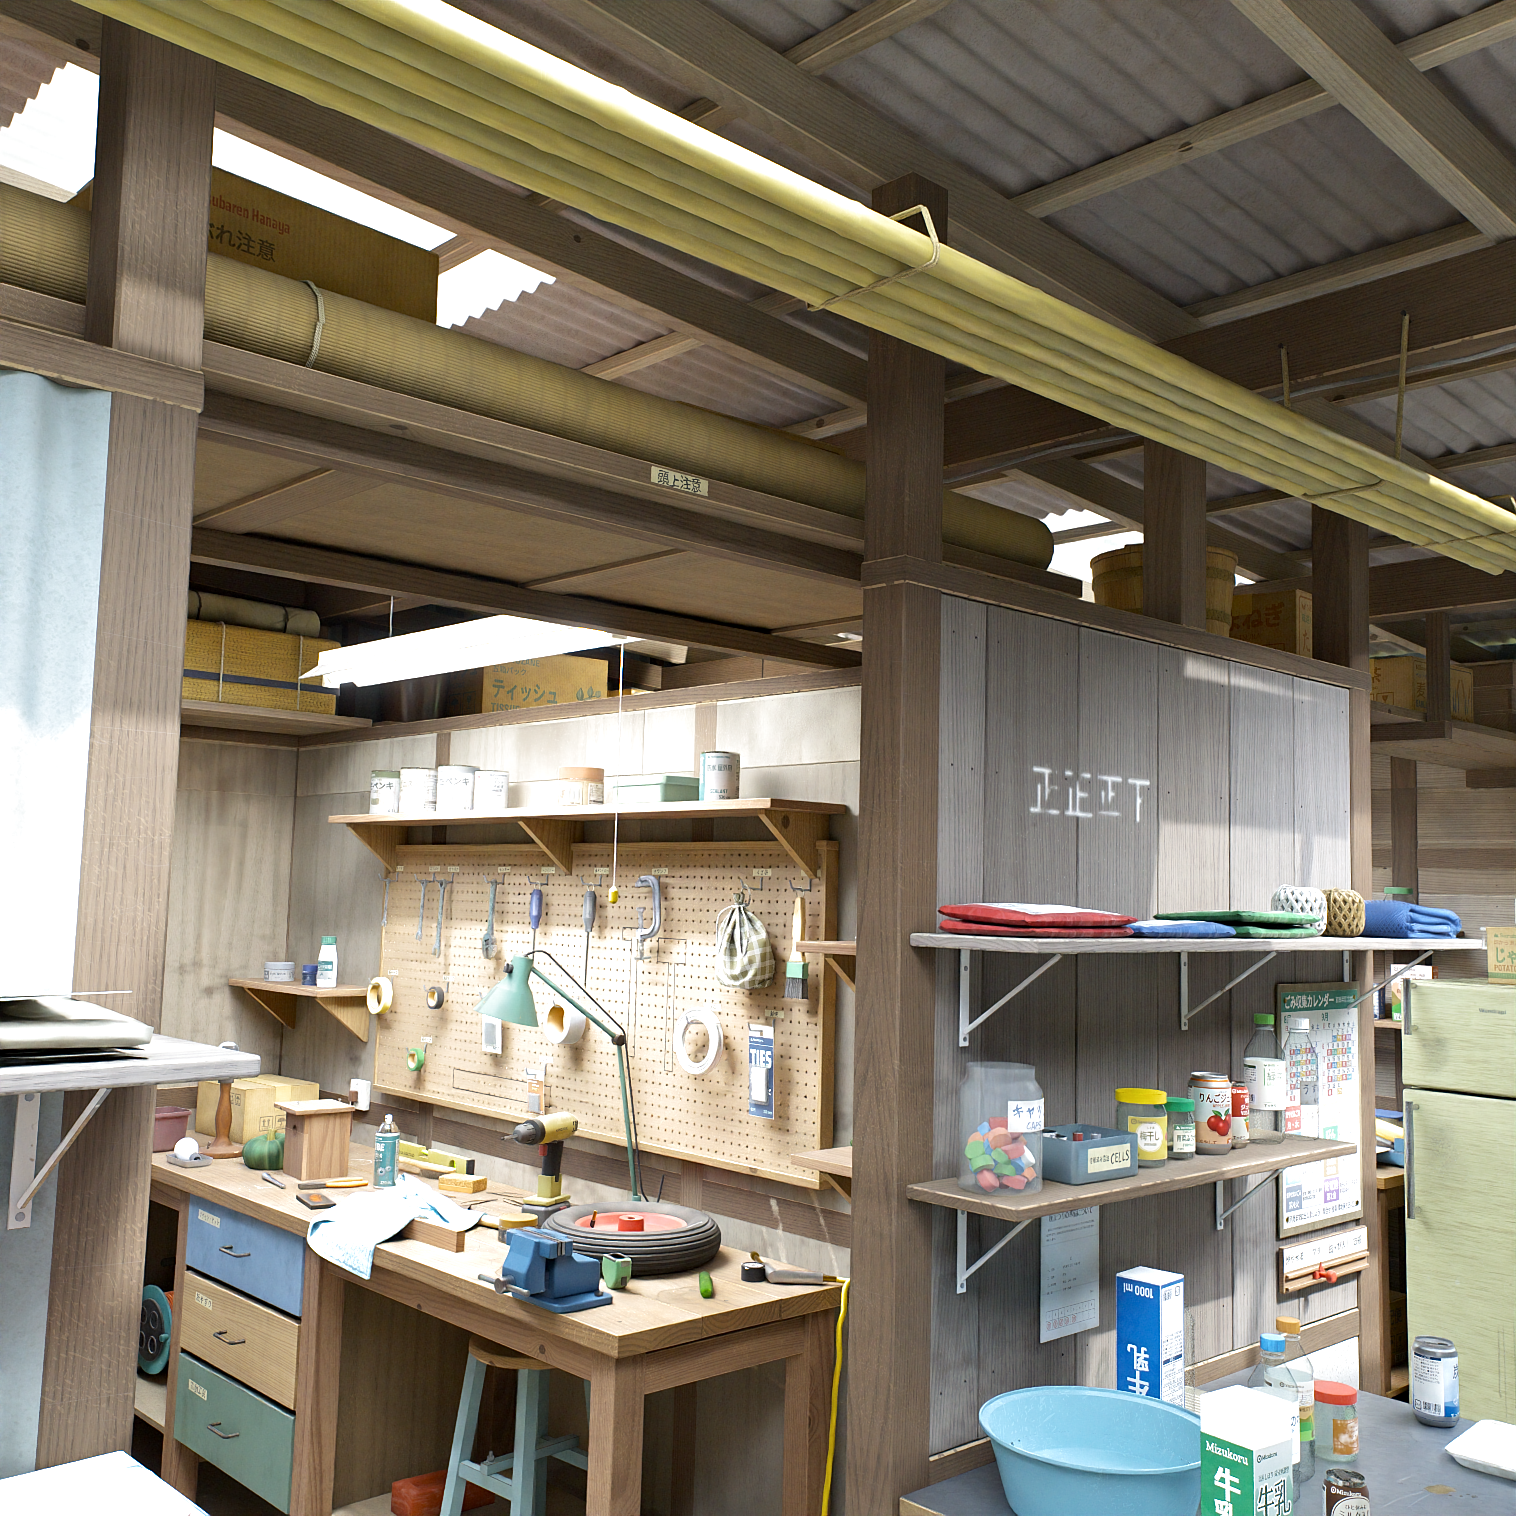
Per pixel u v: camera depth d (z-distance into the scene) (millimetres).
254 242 1872
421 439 1801
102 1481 1229
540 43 2193
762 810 3082
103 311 1421
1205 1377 2553
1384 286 2400
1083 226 2580
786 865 3242
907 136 2273
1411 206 2437
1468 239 2465
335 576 2430
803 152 2172
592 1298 2821
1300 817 2879
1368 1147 2987
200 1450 3807
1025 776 2303
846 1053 3118
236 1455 3666
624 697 3753
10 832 1317
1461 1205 4475
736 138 2386
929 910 2130
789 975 3147
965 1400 2138
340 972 4696
